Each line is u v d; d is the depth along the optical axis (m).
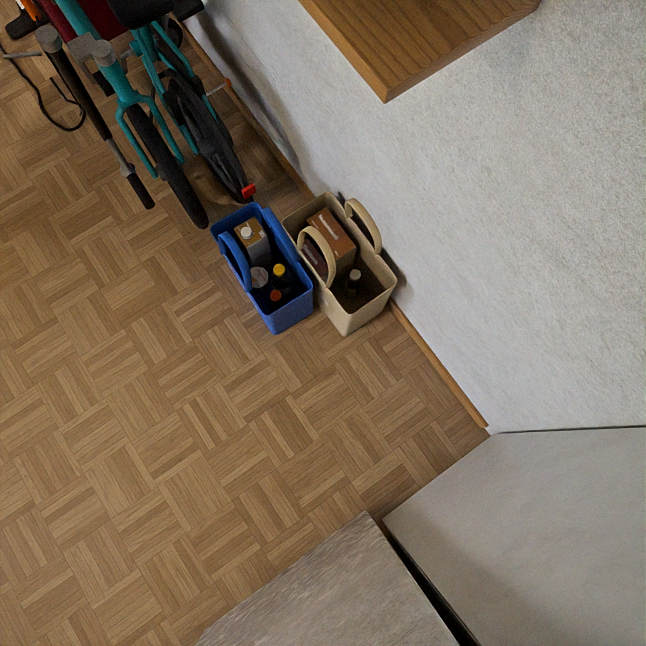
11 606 1.423
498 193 0.773
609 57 0.487
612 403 0.843
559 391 0.981
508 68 0.607
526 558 0.637
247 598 1.368
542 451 0.994
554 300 0.812
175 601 1.428
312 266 1.344
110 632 1.409
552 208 0.686
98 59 1.117
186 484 1.501
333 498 1.493
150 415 1.547
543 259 0.773
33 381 1.569
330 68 1.015
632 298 0.655
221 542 1.464
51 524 1.473
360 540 1.121
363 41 0.489
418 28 0.493
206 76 1.826
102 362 1.584
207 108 1.347
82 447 1.524
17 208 1.703
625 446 0.753
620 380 0.785
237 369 1.581
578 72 0.527
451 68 0.697
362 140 1.084
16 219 1.694
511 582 0.607
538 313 0.878
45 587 1.435
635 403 0.786
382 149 1.027
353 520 1.391
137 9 1.130
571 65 0.529
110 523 1.475
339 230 1.433
